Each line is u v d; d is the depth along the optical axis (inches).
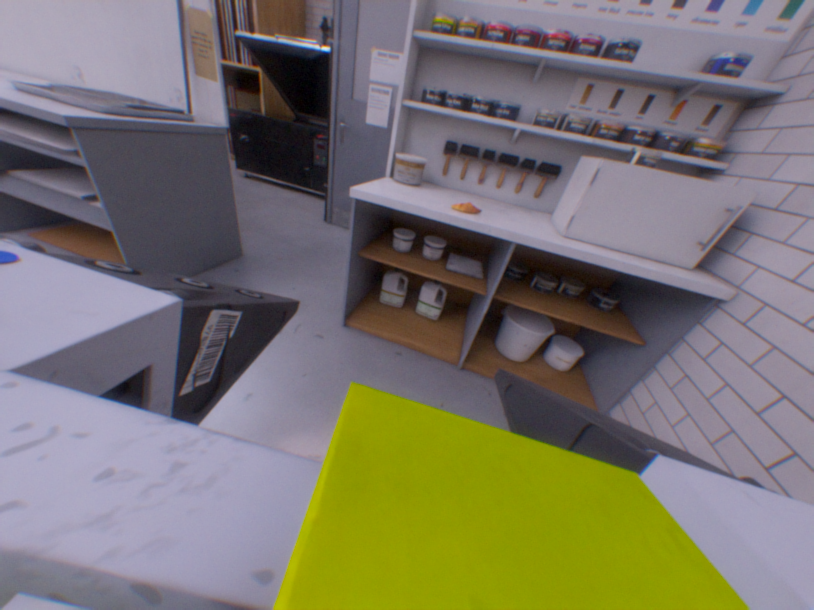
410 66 53.08
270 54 140.30
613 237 43.04
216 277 71.93
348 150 104.11
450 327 69.28
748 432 31.08
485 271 62.00
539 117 50.36
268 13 151.35
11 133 49.66
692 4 42.36
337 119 100.12
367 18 84.25
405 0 79.63
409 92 56.96
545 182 58.93
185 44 58.63
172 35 59.74
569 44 45.65
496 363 61.03
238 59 161.09
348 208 115.39
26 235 66.87
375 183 53.77
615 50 43.52
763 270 34.93
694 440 36.35
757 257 36.12
